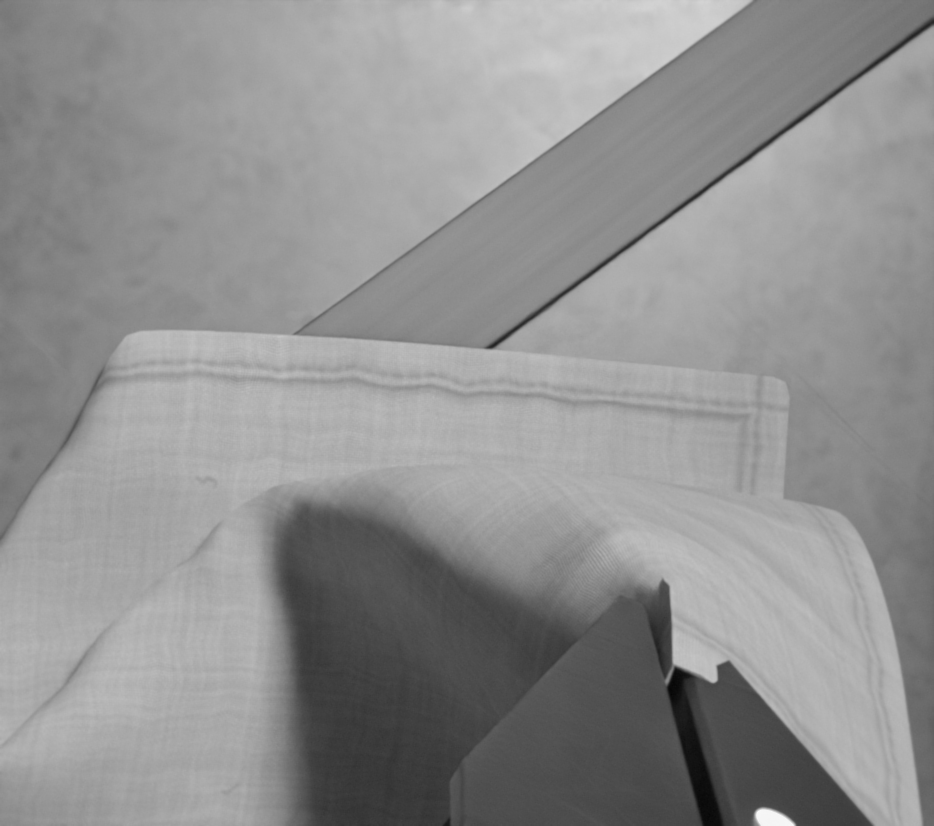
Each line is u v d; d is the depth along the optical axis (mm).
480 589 221
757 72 294
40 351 279
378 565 248
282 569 270
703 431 291
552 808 138
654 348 293
